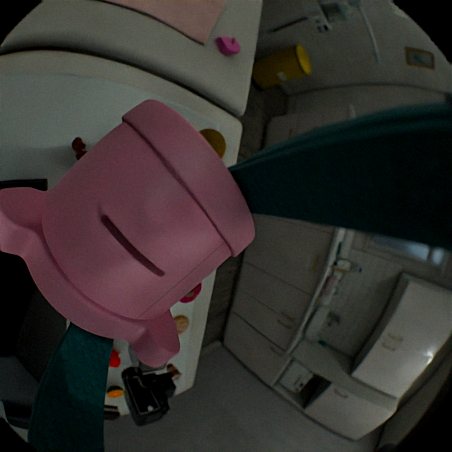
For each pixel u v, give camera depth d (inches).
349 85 39.83
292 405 39.11
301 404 37.78
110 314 2.28
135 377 11.42
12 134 3.93
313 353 44.73
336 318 46.35
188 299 15.71
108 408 11.00
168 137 2.07
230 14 9.15
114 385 11.68
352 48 22.50
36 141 5.26
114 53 6.39
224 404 40.65
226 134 13.94
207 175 2.24
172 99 9.92
